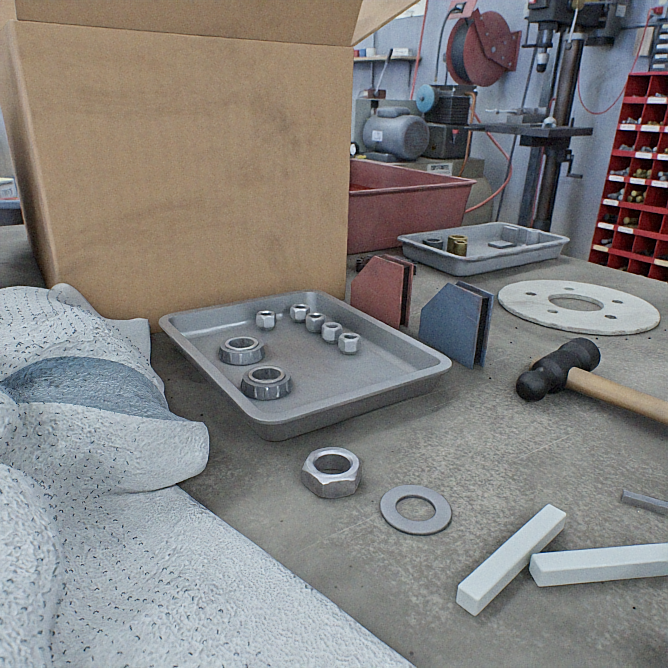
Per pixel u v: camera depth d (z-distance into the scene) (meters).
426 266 0.916
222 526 0.352
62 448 0.360
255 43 0.584
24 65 0.495
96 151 0.545
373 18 0.687
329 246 0.714
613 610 0.310
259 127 0.616
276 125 0.625
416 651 0.283
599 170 3.196
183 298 0.641
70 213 0.552
